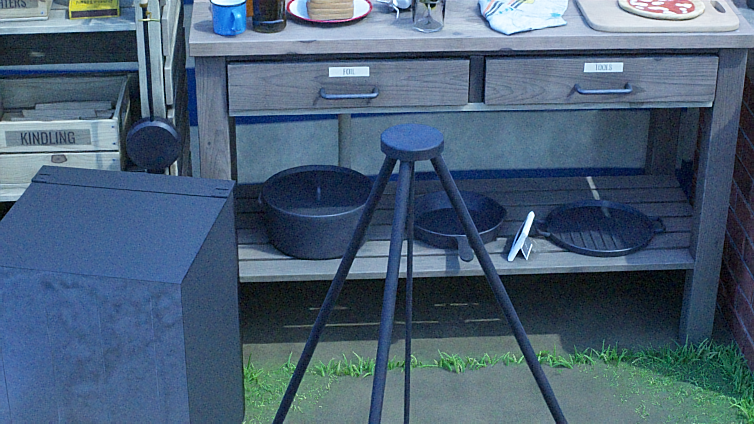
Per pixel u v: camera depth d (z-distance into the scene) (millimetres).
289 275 3685
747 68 3719
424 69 3436
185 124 3992
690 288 3797
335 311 4028
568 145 4361
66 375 3090
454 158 4358
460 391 3705
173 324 2985
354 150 4297
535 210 3988
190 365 3059
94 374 3077
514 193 4073
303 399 3669
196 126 4193
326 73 3423
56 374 3097
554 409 2133
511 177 4400
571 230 3880
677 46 3440
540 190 4098
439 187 4100
